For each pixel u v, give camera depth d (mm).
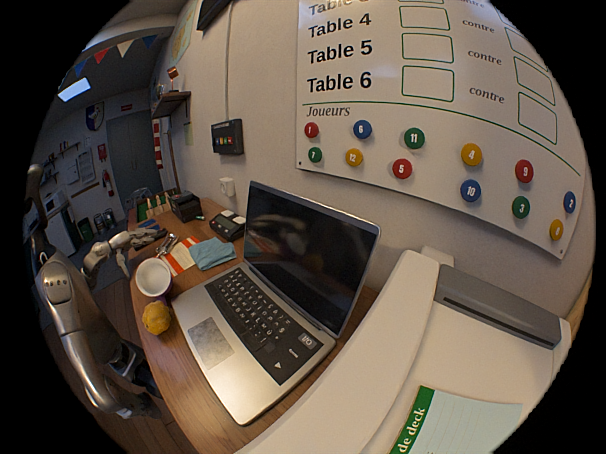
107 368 533
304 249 311
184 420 136
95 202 2014
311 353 267
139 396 175
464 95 158
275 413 182
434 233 283
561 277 98
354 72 247
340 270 267
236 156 609
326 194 414
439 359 116
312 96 319
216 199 885
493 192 182
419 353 126
